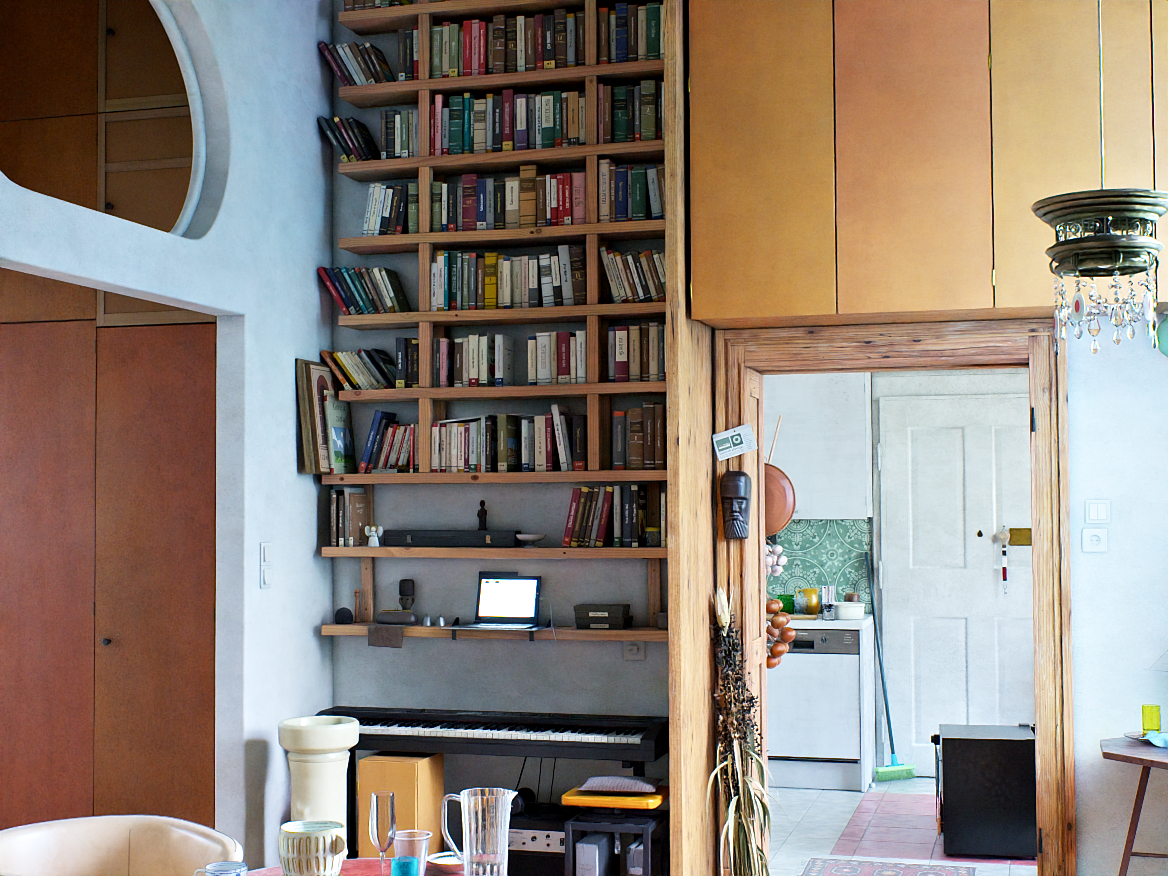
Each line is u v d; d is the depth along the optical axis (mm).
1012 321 5621
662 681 5953
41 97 6094
